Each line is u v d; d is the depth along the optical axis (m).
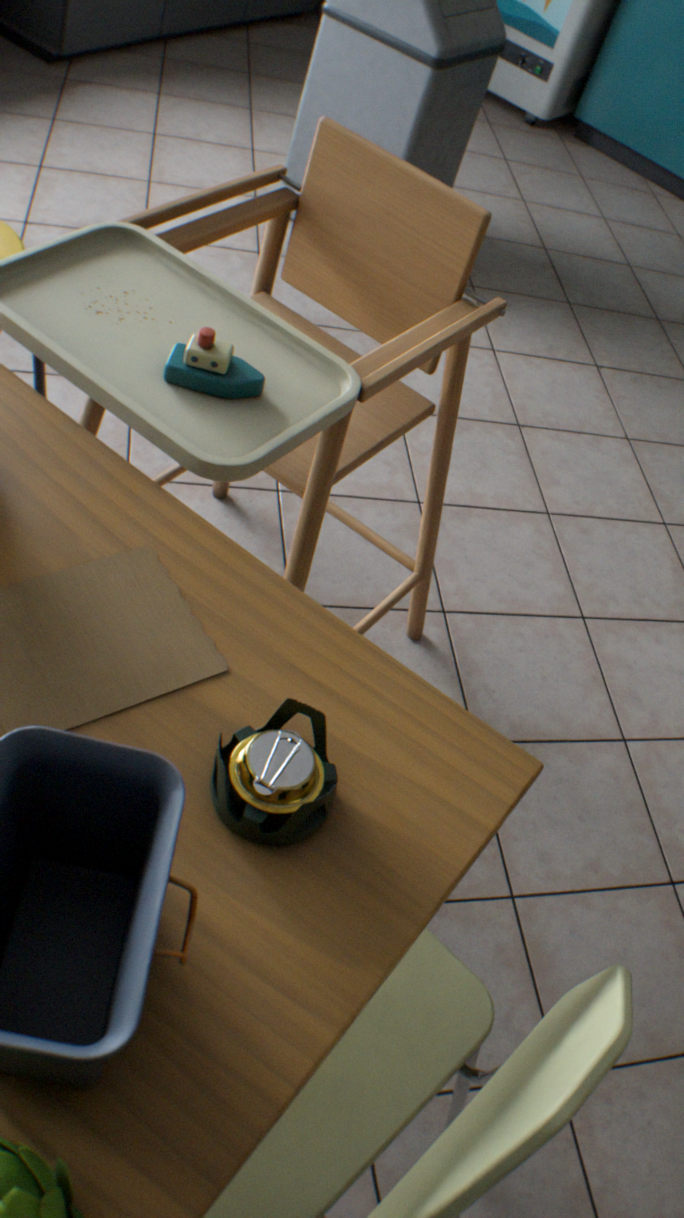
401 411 1.536
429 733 0.945
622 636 2.214
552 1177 1.390
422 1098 0.985
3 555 0.895
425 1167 0.796
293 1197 0.873
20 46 3.056
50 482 0.974
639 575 2.369
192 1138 0.635
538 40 3.715
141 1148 0.617
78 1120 0.613
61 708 0.816
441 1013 1.057
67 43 2.986
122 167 2.765
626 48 3.720
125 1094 0.638
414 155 2.628
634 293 3.302
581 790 1.899
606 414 2.765
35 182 2.573
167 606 0.928
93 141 2.809
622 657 2.171
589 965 1.657
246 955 0.740
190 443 1.038
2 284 1.119
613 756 1.981
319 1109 0.940
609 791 1.920
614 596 2.290
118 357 1.108
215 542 1.003
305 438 1.132
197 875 0.769
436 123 2.628
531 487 2.443
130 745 0.821
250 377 1.129
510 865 1.736
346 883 0.813
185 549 0.983
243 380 1.122
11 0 2.965
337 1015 0.735
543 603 2.195
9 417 1.009
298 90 3.499
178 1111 0.644
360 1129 0.941
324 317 2.609
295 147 2.726
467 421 2.526
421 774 0.911
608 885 1.778
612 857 1.821
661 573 2.402
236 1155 0.638
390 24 2.434
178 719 0.856
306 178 1.476
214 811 0.812
